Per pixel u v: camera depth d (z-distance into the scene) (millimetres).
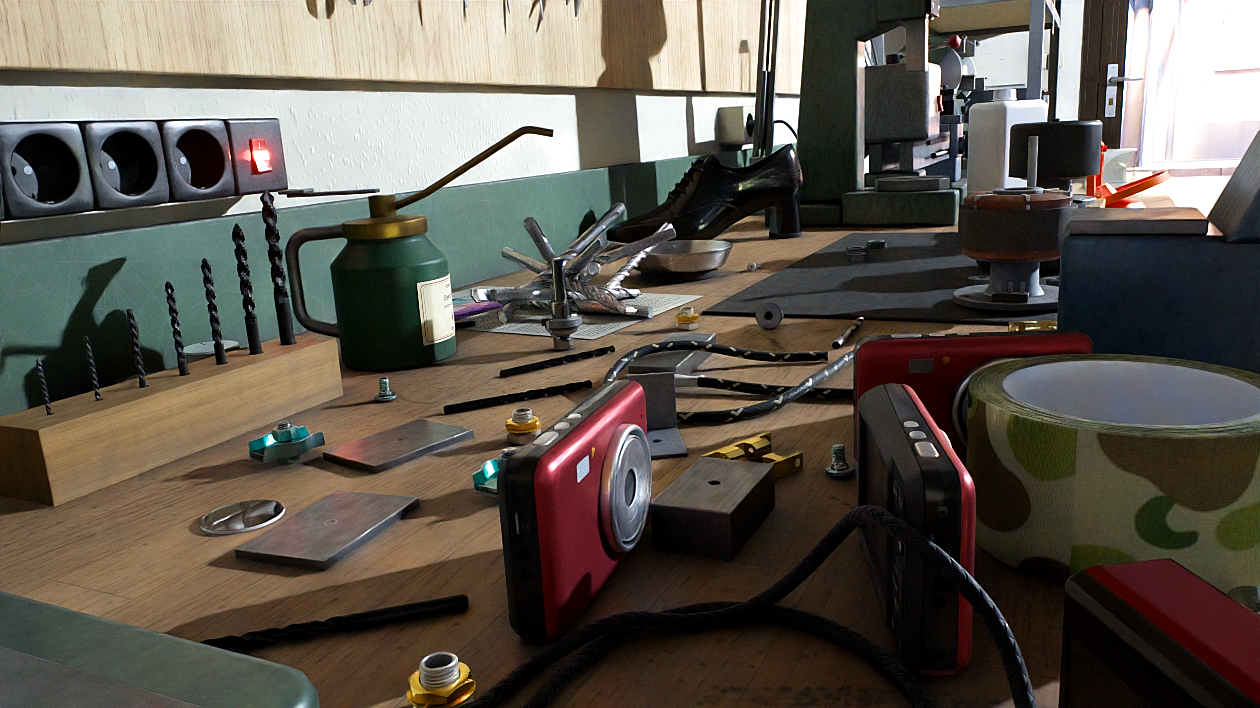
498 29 983
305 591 318
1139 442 271
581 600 283
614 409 311
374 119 853
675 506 326
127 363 626
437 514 377
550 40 1077
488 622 291
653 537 333
